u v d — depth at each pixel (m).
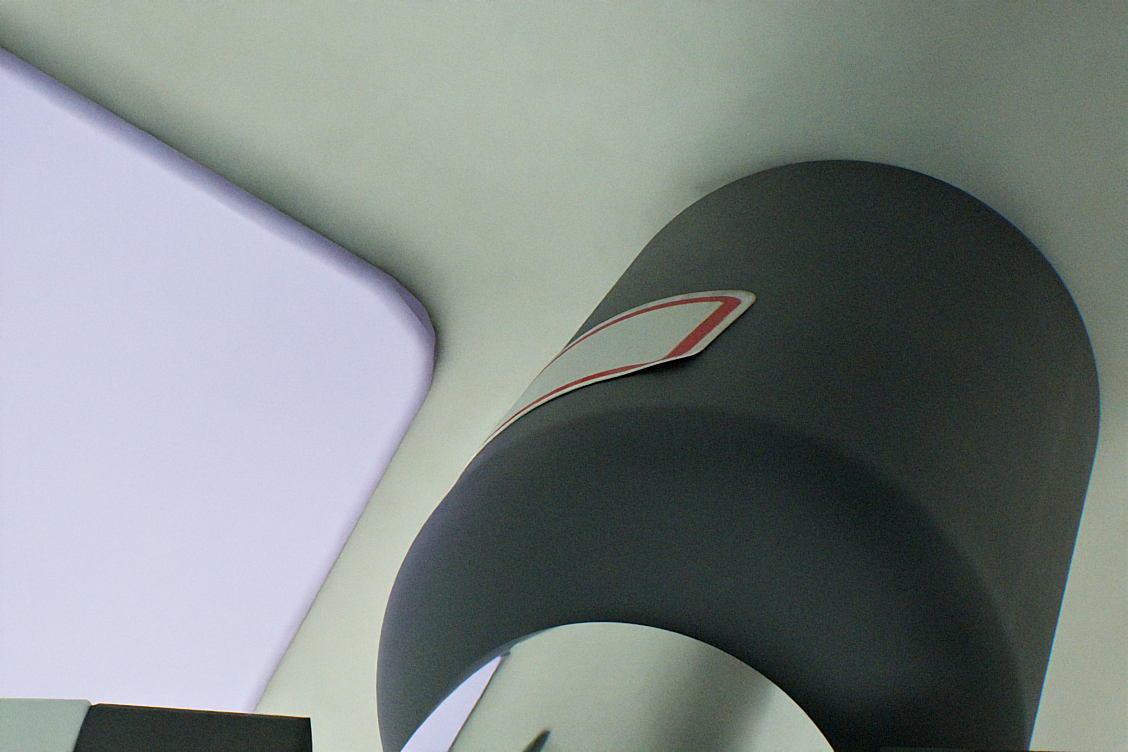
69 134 0.198
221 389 0.200
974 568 0.133
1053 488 0.153
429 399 0.198
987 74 0.178
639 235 0.189
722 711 0.119
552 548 0.132
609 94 0.187
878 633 0.129
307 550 0.202
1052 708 0.190
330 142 0.194
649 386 0.139
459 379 0.197
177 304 0.199
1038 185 0.179
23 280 0.203
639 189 0.188
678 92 0.185
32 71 0.199
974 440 0.144
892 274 0.157
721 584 0.129
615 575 0.130
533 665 0.122
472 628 0.134
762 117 0.183
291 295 0.196
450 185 0.192
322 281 0.195
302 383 0.198
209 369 0.200
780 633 0.128
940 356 0.149
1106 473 0.183
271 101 0.195
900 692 0.129
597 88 0.187
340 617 0.206
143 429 0.204
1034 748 0.191
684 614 0.129
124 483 0.206
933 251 0.163
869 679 0.128
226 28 0.194
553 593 0.132
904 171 0.176
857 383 0.141
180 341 0.200
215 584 0.206
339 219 0.196
